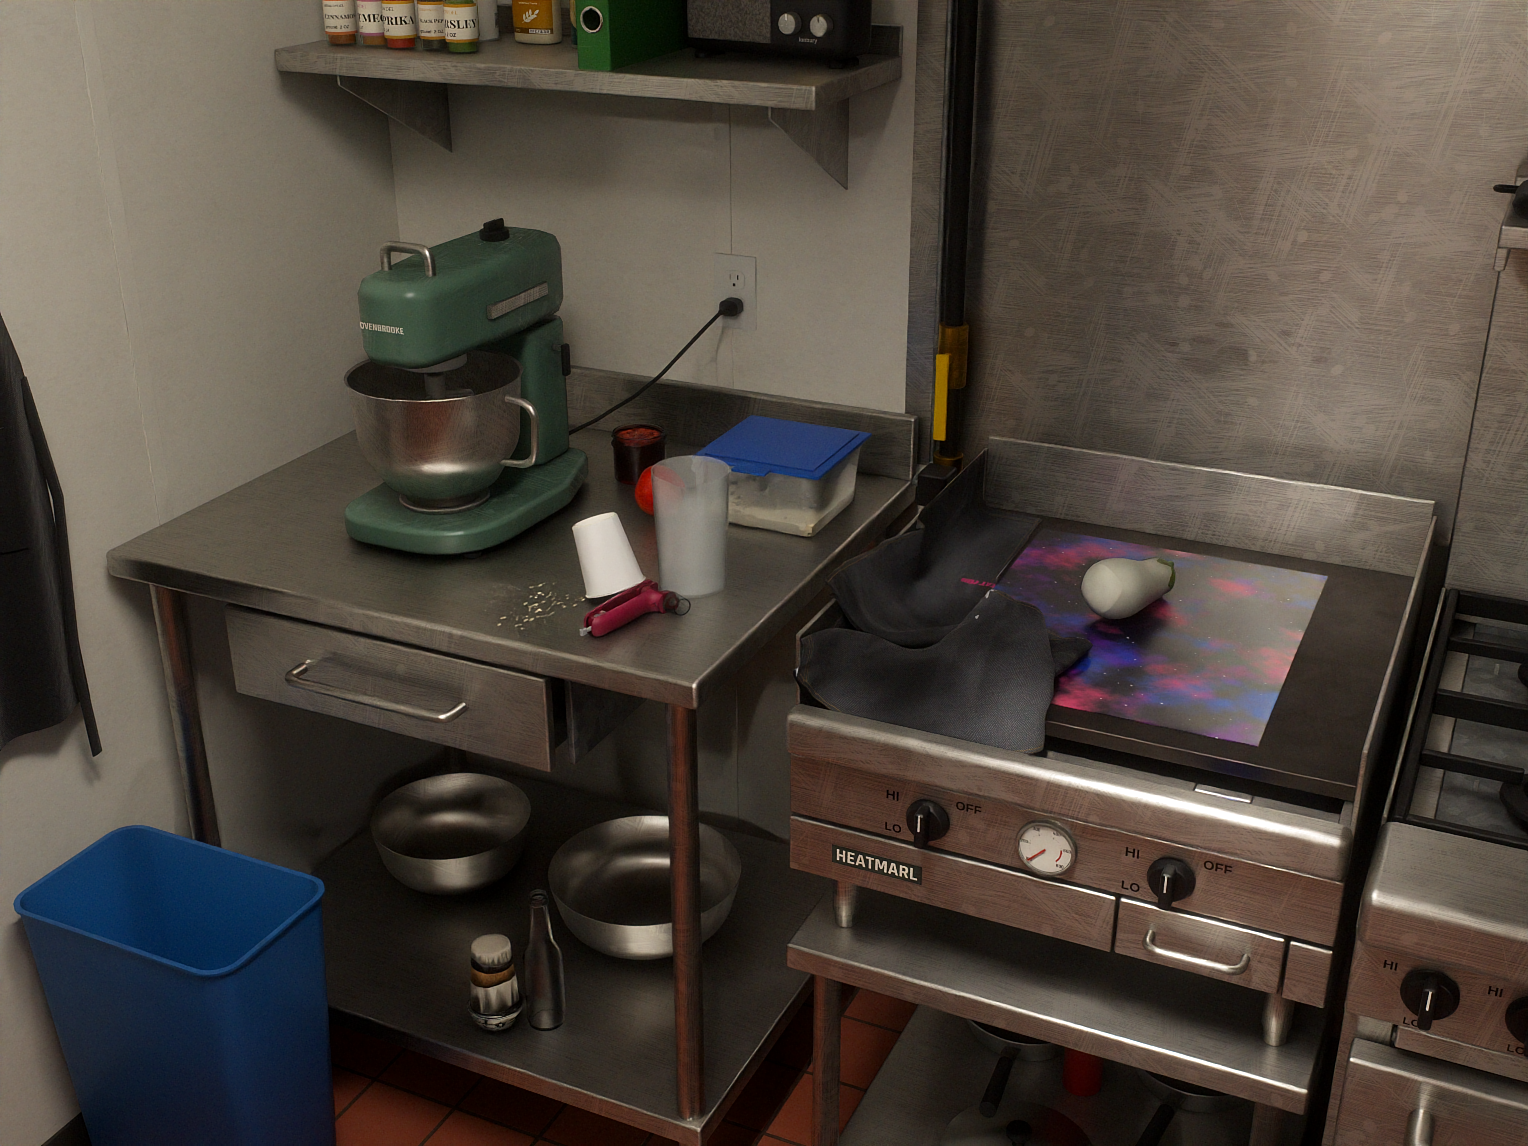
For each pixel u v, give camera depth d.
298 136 2.559
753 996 2.542
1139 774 1.851
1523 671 2.043
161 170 2.323
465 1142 2.576
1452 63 2.051
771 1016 2.500
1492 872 1.620
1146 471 2.332
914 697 1.904
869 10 2.223
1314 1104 2.575
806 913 2.730
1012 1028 1.938
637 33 2.269
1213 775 1.900
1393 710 2.007
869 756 1.865
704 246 2.586
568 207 2.662
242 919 2.390
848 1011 2.850
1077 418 2.430
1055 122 2.282
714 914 2.558
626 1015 2.503
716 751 2.954
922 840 1.867
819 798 1.945
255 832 2.757
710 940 2.666
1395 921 1.587
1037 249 2.360
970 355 2.464
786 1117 2.622
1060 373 2.415
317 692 2.186
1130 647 2.044
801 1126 2.604
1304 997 1.772
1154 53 2.194
